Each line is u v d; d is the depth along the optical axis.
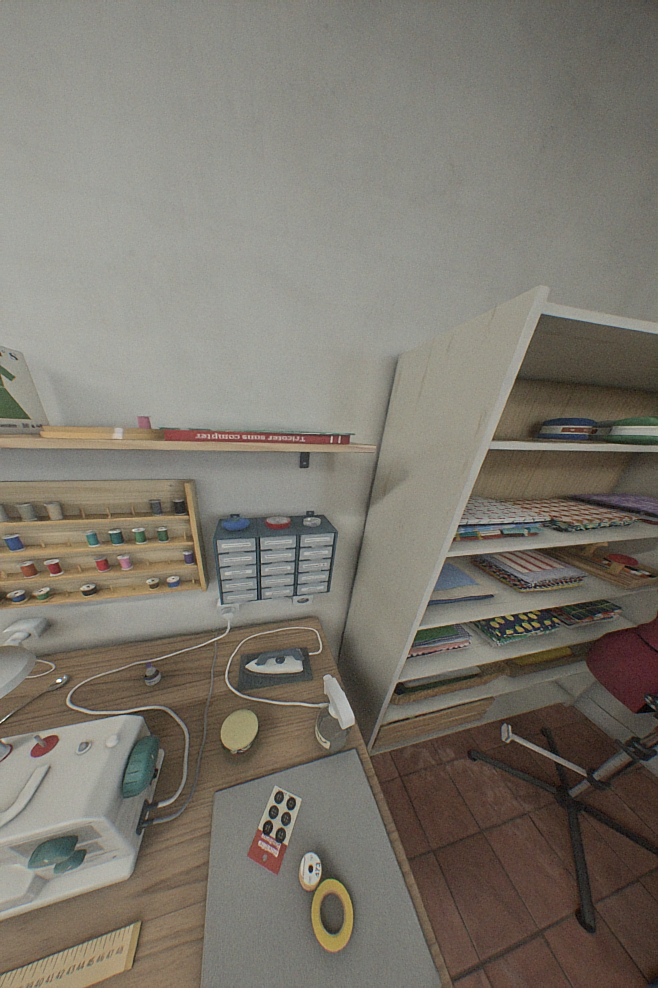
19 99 0.339
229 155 0.400
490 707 1.026
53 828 0.297
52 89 0.341
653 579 0.748
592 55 0.436
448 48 0.398
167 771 0.493
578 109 0.464
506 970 0.559
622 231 0.573
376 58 0.388
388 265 0.508
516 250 0.545
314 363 0.559
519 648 0.775
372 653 0.757
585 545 0.978
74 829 0.308
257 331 0.511
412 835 0.742
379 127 0.421
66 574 0.616
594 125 0.479
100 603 0.719
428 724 0.900
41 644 0.739
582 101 0.460
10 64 0.326
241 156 0.403
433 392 0.468
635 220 0.569
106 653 0.743
